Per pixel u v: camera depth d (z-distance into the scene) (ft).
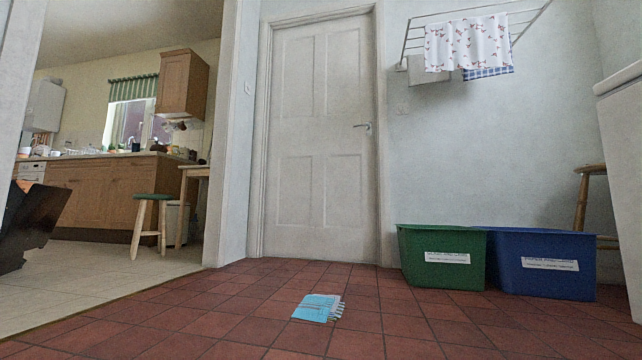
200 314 2.628
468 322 2.548
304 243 5.651
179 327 2.336
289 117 6.276
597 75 4.576
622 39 4.202
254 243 5.701
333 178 5.748
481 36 4.026
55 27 9.451
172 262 5.074
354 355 1.934
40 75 12.340
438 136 5.103
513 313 2.796
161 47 10.528
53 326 2.313
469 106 5.044
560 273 3.283
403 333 2.295
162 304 2.880
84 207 7.687
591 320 2.647
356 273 4.446
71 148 10.928
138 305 2.839
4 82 1.947
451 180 4.913
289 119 6.240
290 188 5.975
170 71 8.816
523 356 1.960
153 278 3.918
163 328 2.311
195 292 3.306
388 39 5.706
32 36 2.131
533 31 4.964
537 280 3.352
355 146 5.708
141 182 7.280
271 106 6.428
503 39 3.950
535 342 2.176
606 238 3.492
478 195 4.754
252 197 5.880
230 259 5.133
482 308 2.926
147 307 2.787
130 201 7.271
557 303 3.131
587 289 3.189
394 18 5.750
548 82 4.757
